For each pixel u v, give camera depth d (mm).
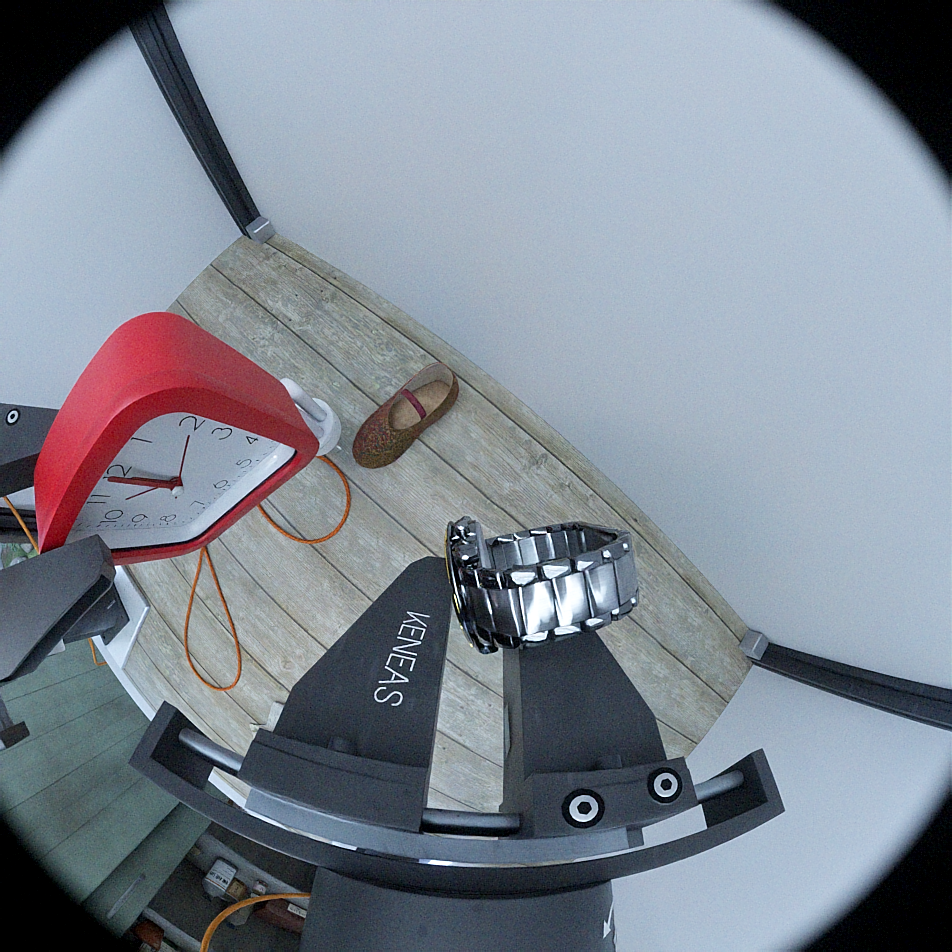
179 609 266
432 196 152
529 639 77
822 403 88
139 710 494
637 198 87
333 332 314
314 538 290
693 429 175
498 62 56
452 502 304
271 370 304
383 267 264
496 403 318
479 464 310
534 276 168
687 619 309
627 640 301
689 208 76
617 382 197
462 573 95
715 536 241
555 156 91
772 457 135
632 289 130
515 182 115
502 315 222
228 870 402
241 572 279
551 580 78
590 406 242
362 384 310
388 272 267
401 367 315
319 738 52
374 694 64
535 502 310
